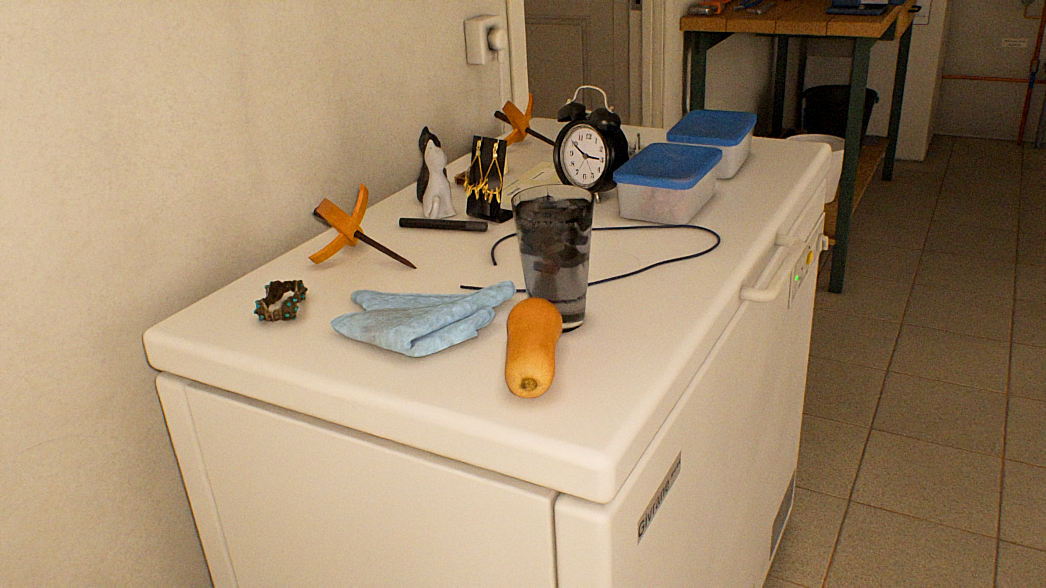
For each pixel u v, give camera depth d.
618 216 1.247
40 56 0.925
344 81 1.364
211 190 1.164
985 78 4.131
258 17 1.186
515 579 0.858
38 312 0.972
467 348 0.924
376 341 0.920
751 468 1.351
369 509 0.928
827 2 2.815
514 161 1.510
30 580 1.018
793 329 1.485
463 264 1.124
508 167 1.481
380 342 0.915
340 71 1.352
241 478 1.026
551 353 0.833
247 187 1.221
